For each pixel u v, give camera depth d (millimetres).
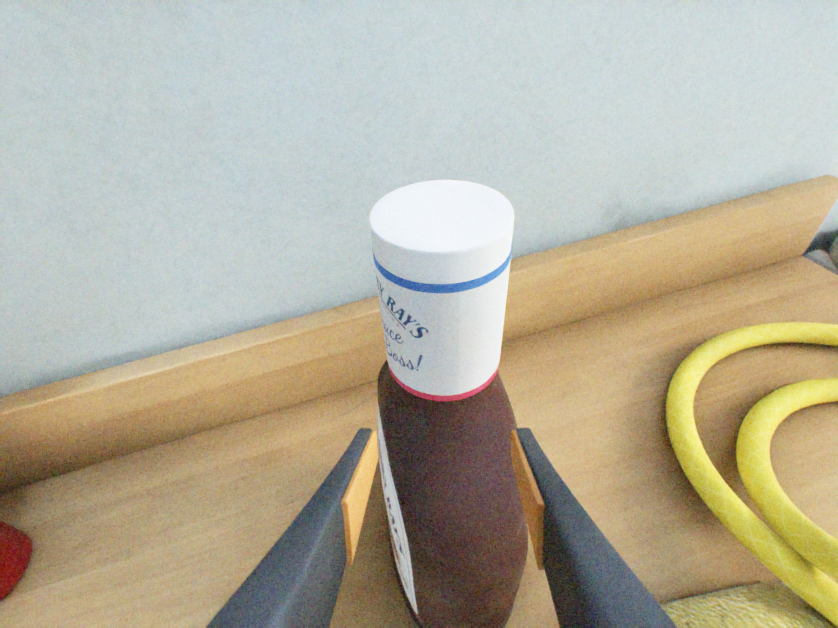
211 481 328
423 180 306
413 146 289
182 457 346
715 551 258
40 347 307
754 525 240
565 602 62
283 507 306
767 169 393
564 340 391
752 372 345
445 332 121
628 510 279
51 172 242
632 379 352
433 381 136
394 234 111
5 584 282
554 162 327
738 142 364
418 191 128
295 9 226
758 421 296
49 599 280
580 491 291
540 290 366
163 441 355
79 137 235
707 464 272
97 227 266
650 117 325
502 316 132
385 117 272
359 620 252
